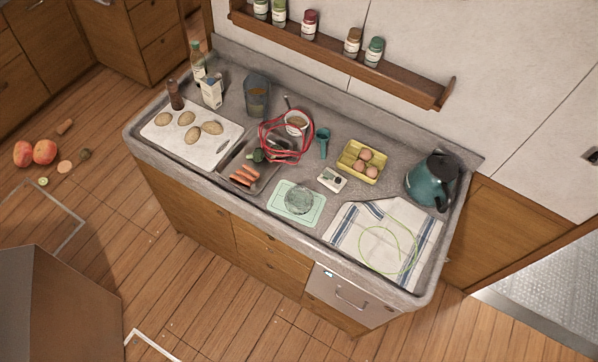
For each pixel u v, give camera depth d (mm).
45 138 2272
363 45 1112
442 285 1992
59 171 2137
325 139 1265
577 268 2119
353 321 1493
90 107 2450
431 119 1194
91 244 1922
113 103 2488
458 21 897
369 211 1146
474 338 1842
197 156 1199
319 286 1314
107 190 2112
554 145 1010
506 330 1877
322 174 1196
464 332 1856
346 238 1099
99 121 2390
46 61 2214
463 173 1281
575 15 726
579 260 2151
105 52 2447
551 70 855
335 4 1050
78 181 2124
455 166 1112
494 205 1341
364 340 1796
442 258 1062
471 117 1103
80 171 2164
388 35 1039
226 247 1650
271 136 1253
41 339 975
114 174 2177
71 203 2041
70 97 2486
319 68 1281
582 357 1811
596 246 2220
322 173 1197
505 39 864
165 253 1942
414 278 1049
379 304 1128
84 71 2607
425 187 1126
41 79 2256
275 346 1742
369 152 1237
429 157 1124
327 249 1044
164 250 1950
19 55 2009
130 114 2447
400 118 1250
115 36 2211
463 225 1535
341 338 1791
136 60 2308
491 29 865
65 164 2168
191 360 1667
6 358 872
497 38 874
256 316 1811
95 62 2664
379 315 1214
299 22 1170
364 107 1292
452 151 1232
